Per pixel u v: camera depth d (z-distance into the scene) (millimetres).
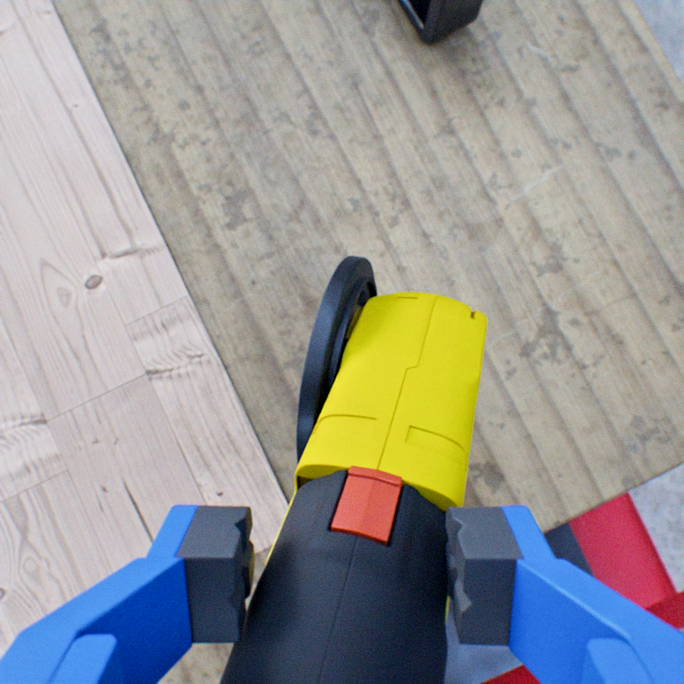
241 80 289
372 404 129
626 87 285
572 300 276
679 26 1181
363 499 107
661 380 272
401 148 284
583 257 278
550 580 84
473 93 286
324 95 287
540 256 278
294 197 283
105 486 272
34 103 289
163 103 289
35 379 277
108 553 269
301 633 91
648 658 70
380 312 161
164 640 90
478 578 91
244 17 292
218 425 273
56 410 275
